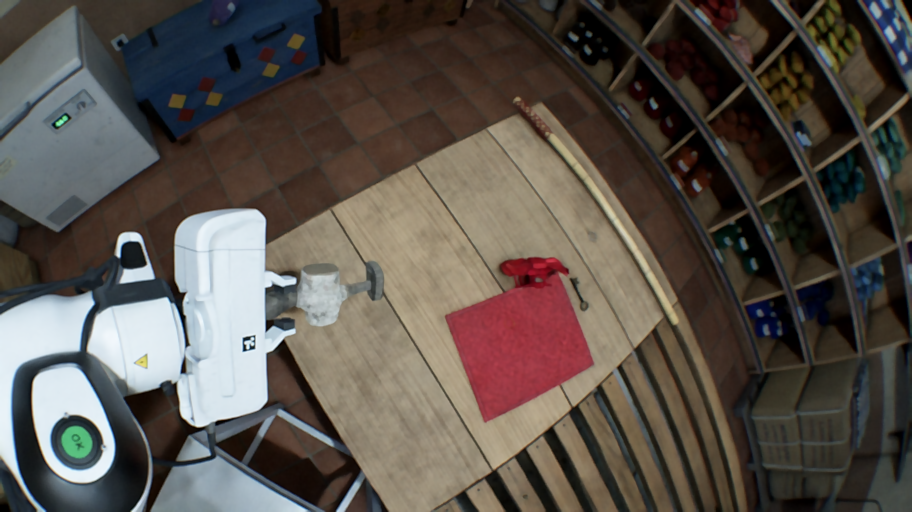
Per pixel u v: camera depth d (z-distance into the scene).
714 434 0.633
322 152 1.735
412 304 0.717
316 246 0.749
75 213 1.598
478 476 0.629
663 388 0.655
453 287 0.725
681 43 1.193
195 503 0.586
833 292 0.804
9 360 0.160
